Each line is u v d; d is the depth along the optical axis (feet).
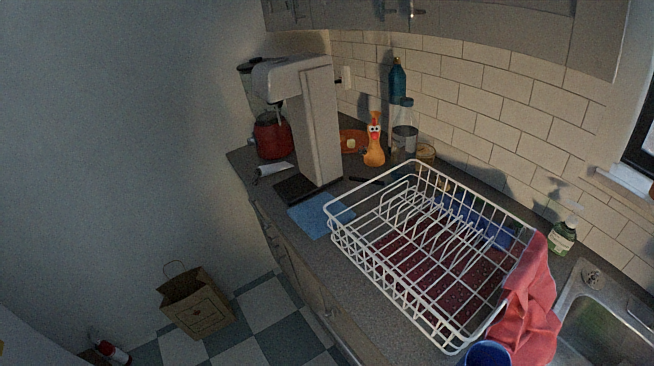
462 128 2.549
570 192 1.739
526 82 1.723
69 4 1.586
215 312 4.319
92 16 1.833
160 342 4.358
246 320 4.754
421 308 1.657
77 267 3.017
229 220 4.393
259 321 4.718
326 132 2.411
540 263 1.434
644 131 1.191
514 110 1.944
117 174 2.921
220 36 2.860
